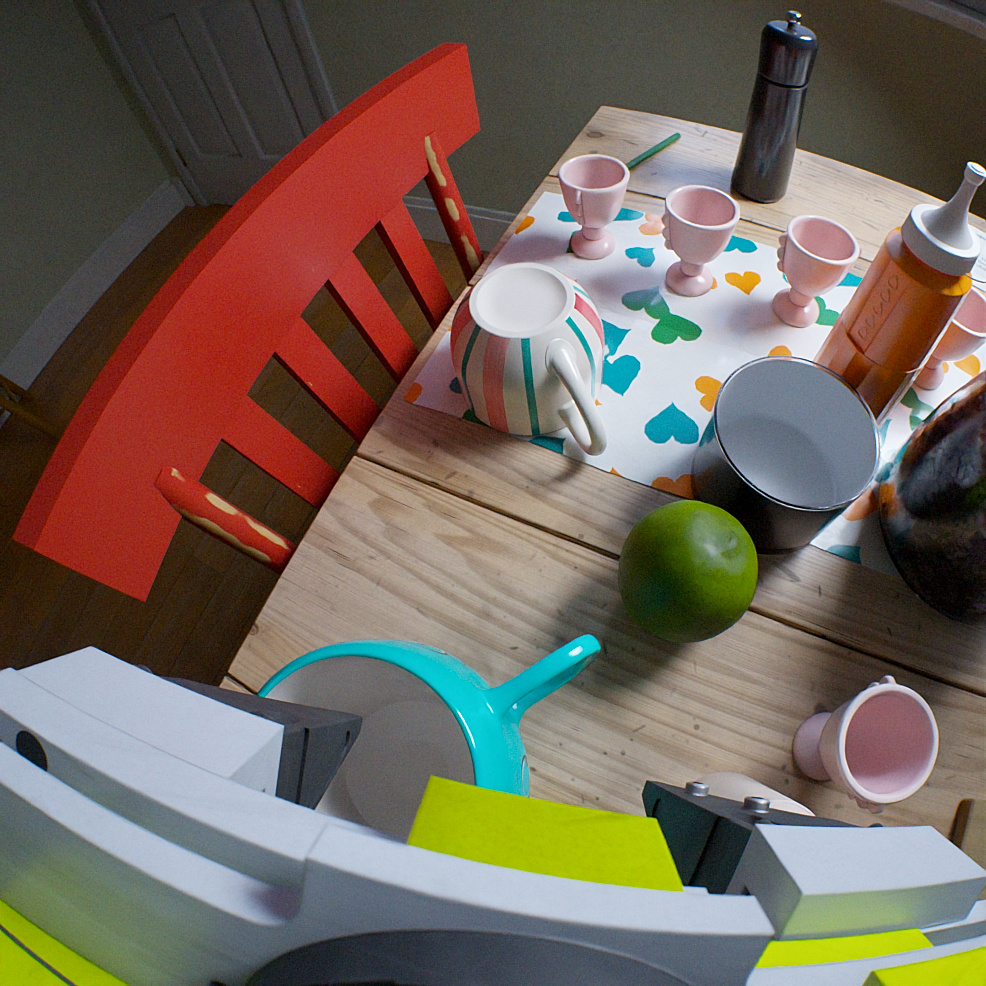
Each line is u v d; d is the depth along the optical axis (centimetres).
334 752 12.0
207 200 190.1
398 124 35.8
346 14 99.6
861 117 75.7
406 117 36.1
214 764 6.4
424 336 141.0
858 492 25.2
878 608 27.9
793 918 5.7
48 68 115.1
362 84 117.6
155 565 27.4
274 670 30.6
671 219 34.4
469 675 22.4
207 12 107.9
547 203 47.0
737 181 44.6
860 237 41.8
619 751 26.7
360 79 116.3
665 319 39.1
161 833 5.1
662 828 11.7
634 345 38.2
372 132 34.0
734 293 39.7
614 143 51.2
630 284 41.1
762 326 37.9
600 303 40.4
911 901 5.6
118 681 7.5
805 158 47.9
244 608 112.1
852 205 43.9
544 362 30.5
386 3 94.3
